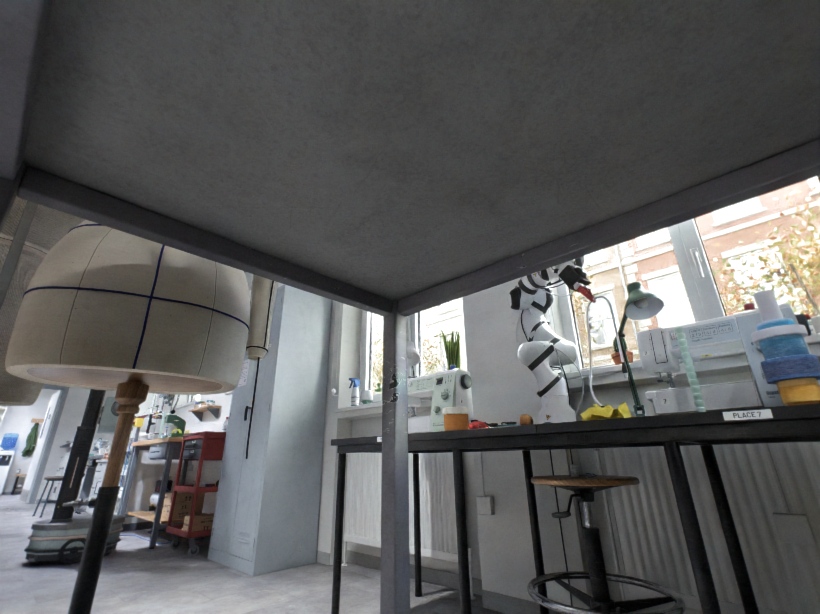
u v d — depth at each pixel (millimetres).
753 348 1060
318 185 513
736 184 489
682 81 377
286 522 2599
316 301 3253
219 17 318
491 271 718
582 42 341
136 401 657
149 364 594
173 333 620
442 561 2184
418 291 838
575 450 1822
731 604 1287
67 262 596
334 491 2759
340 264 719
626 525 1543
